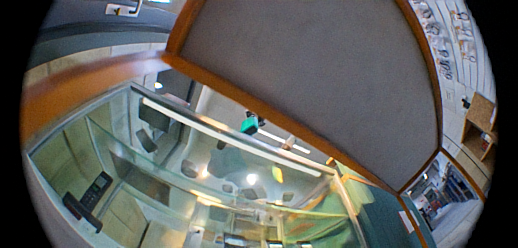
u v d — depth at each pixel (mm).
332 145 291
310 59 214
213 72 221
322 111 262
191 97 1559
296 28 189
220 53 212
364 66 211
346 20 172
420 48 162
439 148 325
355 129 283
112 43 211
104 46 187
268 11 176
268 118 244
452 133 724
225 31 193
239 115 2600
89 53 149
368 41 185
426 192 4935
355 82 229
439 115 231
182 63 195
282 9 174
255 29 192
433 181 3592
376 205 409
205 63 219
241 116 2610
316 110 262
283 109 262
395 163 358
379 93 236
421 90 217
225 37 198
